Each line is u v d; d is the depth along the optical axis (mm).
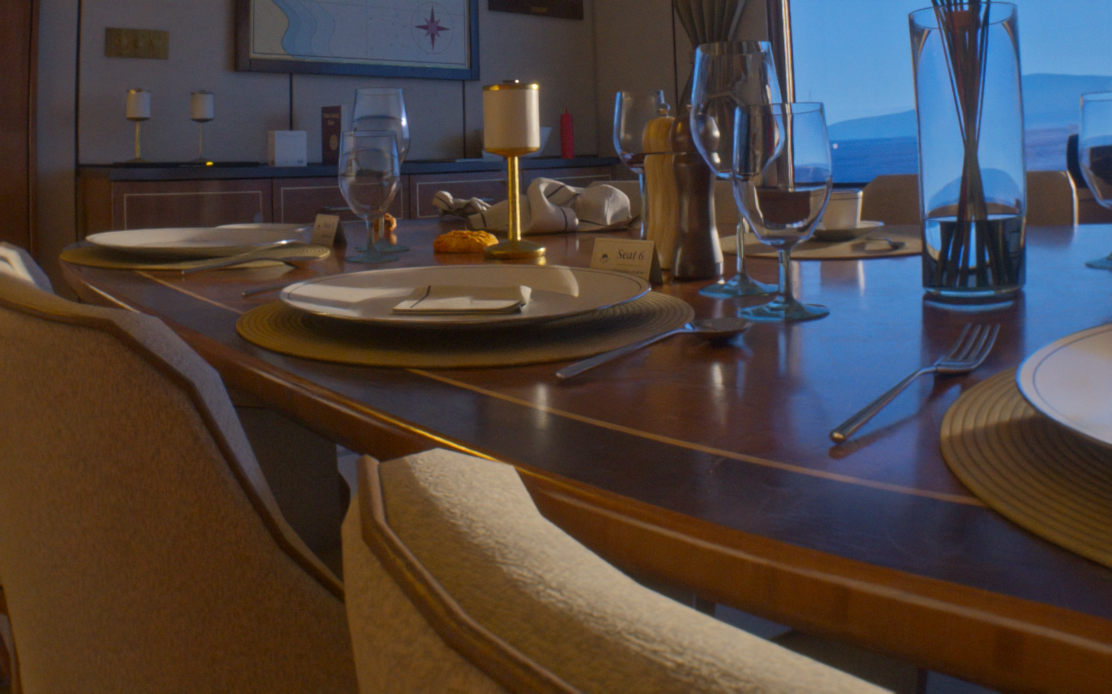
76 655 389
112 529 370
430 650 132
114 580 371
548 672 112
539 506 360
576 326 678
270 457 827
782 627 1415
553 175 3428
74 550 380
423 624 137
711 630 124
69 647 393
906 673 397
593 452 390
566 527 347
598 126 4108
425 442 426
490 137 1184
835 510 299
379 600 154
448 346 617
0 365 417
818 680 105
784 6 3469
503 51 3801
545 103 3924
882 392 447
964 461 322
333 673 376
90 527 376
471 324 602
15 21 2511
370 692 154
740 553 283
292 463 841
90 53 2705
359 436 471
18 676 785
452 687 122
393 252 1253
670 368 542
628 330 654
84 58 2690
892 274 848
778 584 269
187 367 388
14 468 418
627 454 385
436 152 3531
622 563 328
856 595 247
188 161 2883
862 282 816
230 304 806
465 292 789
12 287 455
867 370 496
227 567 365
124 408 370
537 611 130
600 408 462
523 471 373
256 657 364
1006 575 227
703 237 916
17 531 432
